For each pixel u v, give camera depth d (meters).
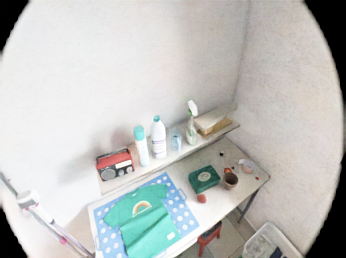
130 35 0.742
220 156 1.426
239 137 1.466
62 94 0.716
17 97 0.615
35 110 0.683
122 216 1.062
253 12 0.977
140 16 0.720
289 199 1.130
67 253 1.323
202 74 1.084
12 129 0.659
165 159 0.947
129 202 1.137
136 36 0.758
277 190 1.221
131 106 0.935
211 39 0.979
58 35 0.596
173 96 1.053
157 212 1.070
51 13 0.543
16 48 0.529
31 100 0.654
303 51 0.783
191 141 0.996
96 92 0.795
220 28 0.970
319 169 0.867
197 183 1.166
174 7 0.773
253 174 1.264
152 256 0.875
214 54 1.050
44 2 0.509
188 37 0.896
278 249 1.228
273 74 1.000
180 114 1.167
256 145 1.309
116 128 0.957
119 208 1.105
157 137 0.856
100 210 1.100
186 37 0.890
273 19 0.876
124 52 0.768
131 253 0.890
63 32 0.600
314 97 0.803
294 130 0.973
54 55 0.623
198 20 0.872
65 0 0.546
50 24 0.561
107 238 0.964
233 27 1.014
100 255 0.889
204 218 1.037
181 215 1.057
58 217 1.063
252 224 1.619
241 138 1.446
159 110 1.052
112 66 0.773
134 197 1.165
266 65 1.025
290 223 1.161
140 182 1.268
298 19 0.742
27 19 0.503
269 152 1.206
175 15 0.797
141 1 0.688
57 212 1.037
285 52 0.882
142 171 0.891
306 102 0.855
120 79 0.825
